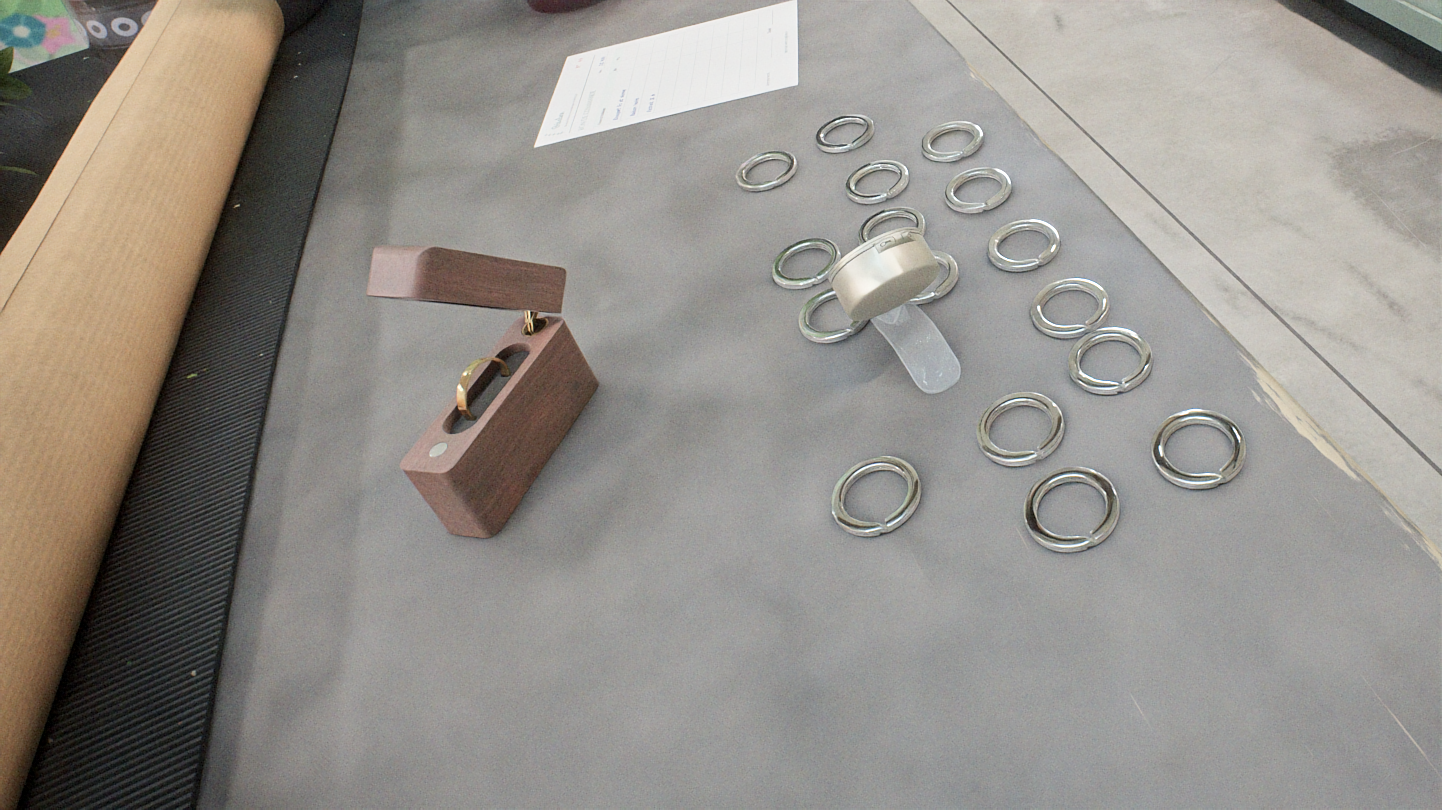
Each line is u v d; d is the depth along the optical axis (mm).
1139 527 335
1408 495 1322
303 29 806
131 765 330
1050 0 2545
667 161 563
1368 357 1506
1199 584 316
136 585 389
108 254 464
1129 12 2428
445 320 487
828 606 333
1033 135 519
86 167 515
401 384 457
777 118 577
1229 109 2051
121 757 333
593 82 651
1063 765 282
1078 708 293
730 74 627
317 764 322
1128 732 285
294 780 319
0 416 376
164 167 531
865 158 530
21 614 330
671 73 642
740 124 579
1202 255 1738
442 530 387
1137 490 346
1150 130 2044
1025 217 469
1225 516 332
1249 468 344
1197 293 1670
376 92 699
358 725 330
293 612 369
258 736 333
